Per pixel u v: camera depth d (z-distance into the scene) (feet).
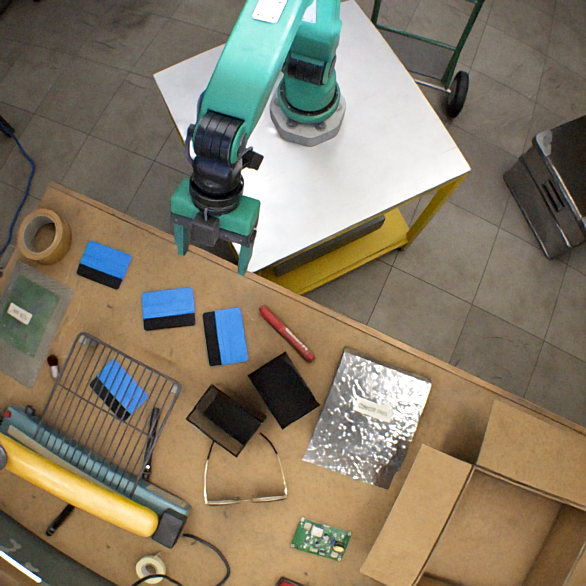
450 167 3.728
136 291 3.137
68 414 3.000
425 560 2.419
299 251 3.641
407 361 3.064
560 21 6.788
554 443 2.573
